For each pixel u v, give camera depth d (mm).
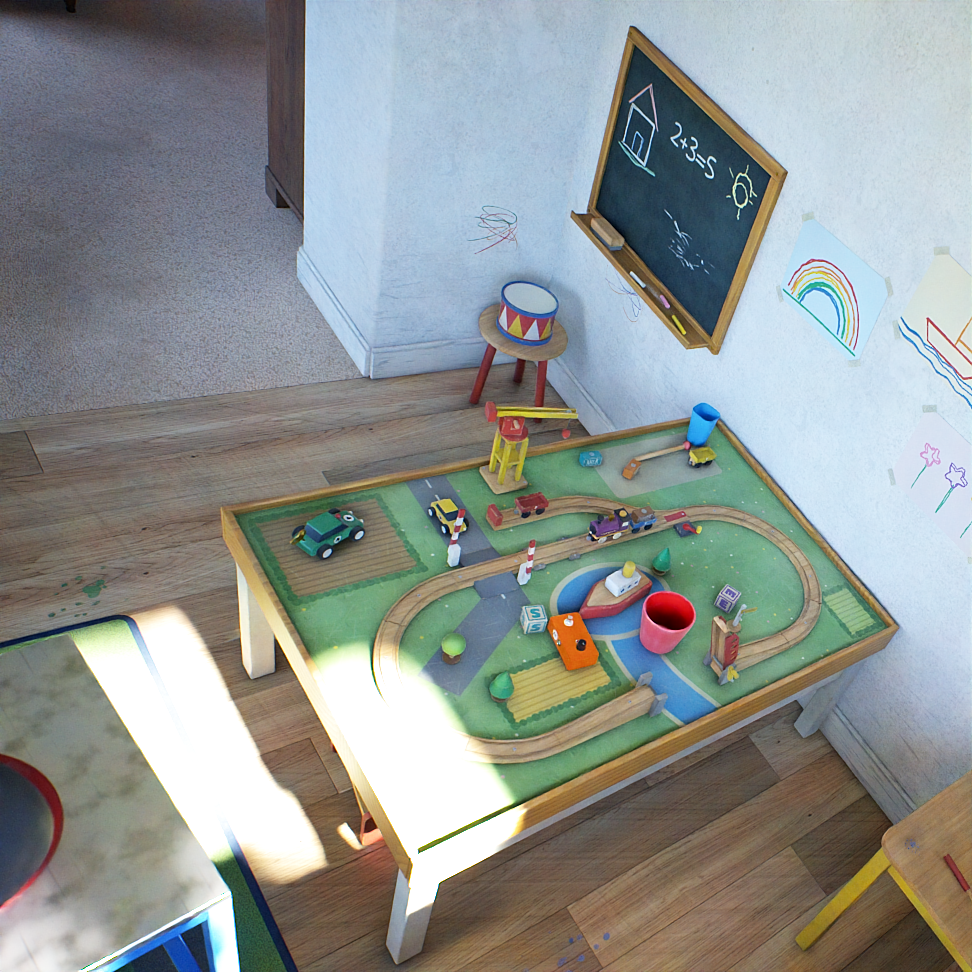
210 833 1739
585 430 2941
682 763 2262
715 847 2147
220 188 3012
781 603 2099
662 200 2381
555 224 2735
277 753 1891
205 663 1954
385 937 1745
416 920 1609
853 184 1947
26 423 2161
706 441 2386
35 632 1858
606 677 1771
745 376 2354
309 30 2366
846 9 1842
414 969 1729
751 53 2049
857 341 2054
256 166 3167
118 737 1068
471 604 1758
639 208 2456
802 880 2181
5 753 1011
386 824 1437
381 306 2564
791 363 2223
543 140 2502
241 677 1965
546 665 1735
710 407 2327
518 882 1913
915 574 2121
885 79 1822
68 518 2047
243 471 2315
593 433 2916
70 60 3144
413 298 2611
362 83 2234
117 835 1002
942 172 1787
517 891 1900
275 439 2422
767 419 2339
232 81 3453
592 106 2500
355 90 2271
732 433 2428
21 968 896
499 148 2437
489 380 2915
